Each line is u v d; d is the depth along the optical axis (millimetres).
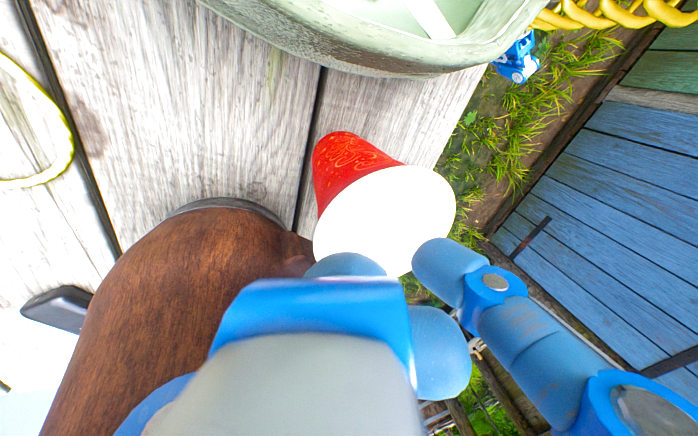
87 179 157
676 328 865
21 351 223
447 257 74
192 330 98
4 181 137
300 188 225
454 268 70
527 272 1343
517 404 1990
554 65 1006
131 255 124
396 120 193
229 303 113
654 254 923
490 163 1247
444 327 51
